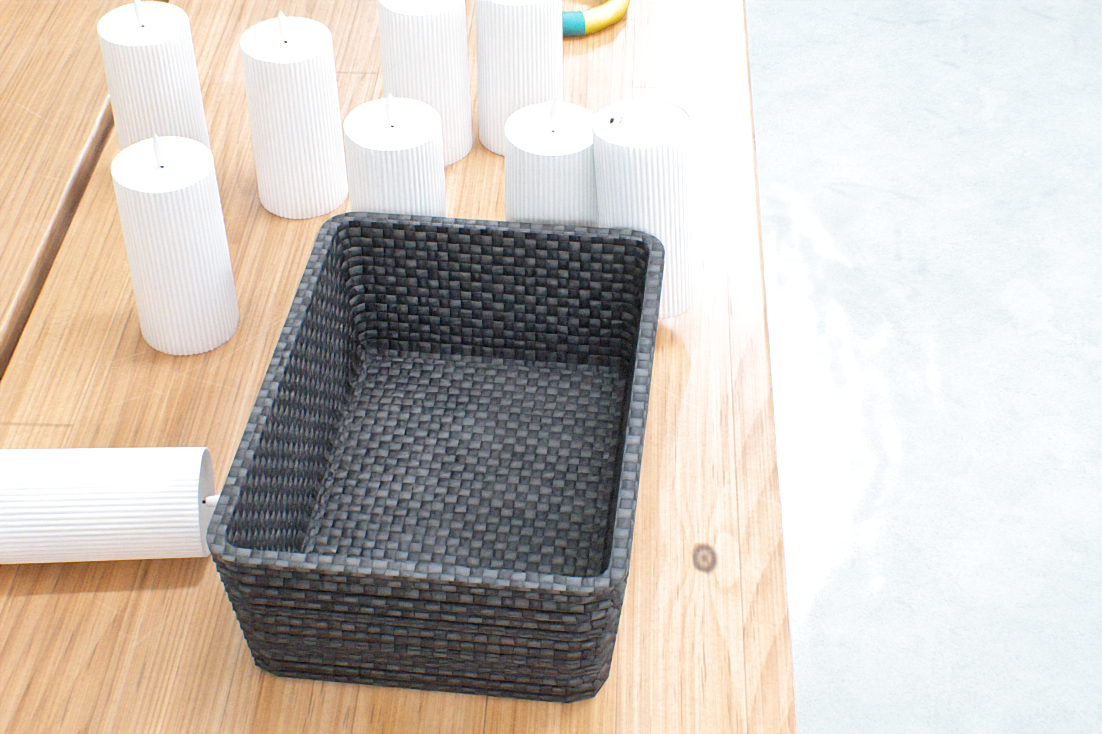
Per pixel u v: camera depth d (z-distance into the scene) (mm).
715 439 1248
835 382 2478
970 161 2905
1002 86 3085
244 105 1590
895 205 2809
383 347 1310
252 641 1060
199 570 1152
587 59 1651
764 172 2882
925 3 3314
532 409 1262
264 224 1449
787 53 3174
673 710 1063
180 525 1115
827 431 2400
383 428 1247
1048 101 3047
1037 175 2873
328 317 1225
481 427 1248
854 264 2690
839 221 2776
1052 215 2787
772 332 2564
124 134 1441
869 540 2242
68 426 1260
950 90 3076
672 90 1608
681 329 1343
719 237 1434
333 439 1232
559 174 1270
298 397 1155
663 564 1155
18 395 1286
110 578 1147
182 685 1079
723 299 1371
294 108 1386
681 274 1290
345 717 1059
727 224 1448
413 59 1443
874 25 3251
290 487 1138
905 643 2111
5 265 1413
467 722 1056
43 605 1129
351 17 1713
